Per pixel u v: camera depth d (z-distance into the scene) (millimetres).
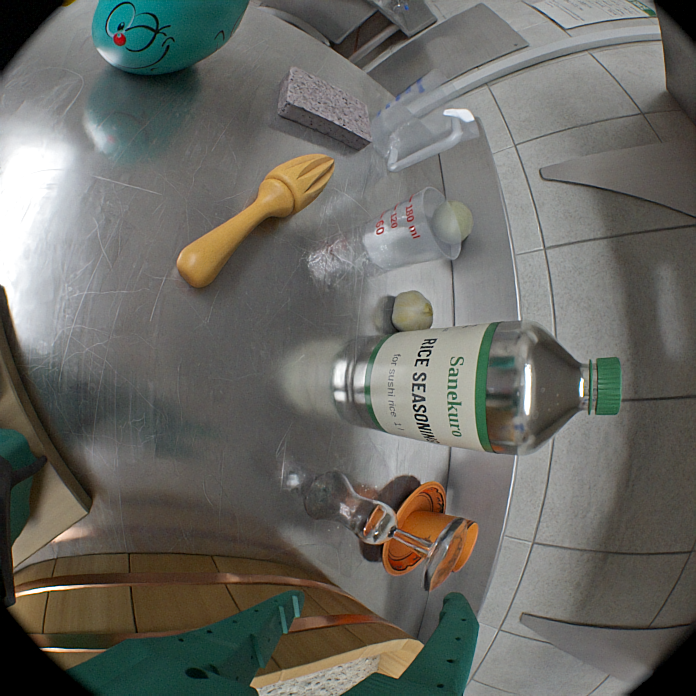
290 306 192
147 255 122
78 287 90
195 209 142
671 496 117
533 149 296
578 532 199
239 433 157
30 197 56
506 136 331
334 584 184
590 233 242
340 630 92
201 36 76
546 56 227
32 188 55
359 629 99
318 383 204
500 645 195
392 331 270
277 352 182
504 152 336
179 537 114
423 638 278
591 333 242
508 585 239
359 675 121
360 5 419
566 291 270
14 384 51
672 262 155
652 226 172
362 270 247
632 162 174
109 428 99
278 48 180
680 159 110
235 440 154
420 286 314
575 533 201
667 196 143
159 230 126
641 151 158
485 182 341
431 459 309
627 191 190
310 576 162
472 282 352
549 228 287
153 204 122
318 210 215
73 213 83
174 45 70
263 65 170
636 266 195
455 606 53
